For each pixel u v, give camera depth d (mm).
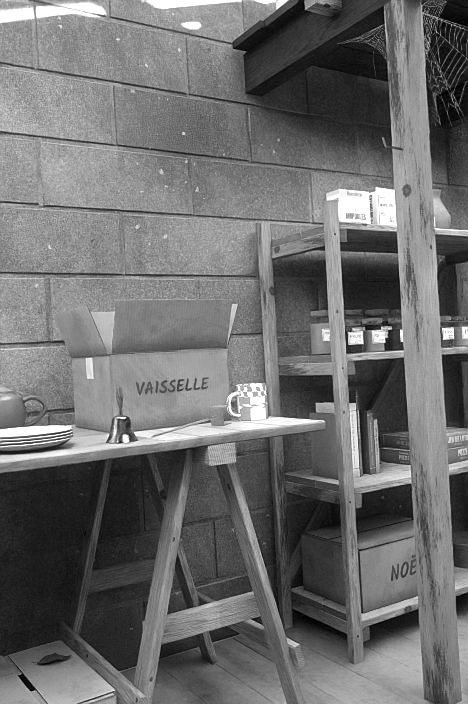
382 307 2751
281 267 2498
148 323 1747
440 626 1808
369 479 2228
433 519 1806
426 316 1816
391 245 2525
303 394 2533
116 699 1588
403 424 2791
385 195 2330
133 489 2173
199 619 1671
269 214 2478
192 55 2331
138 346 1753
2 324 1979
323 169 2615
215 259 2355
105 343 2023
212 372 1872
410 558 2277
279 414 2403
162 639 1619
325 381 2588
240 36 2346
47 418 2038
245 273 2416
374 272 2734
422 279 1812
